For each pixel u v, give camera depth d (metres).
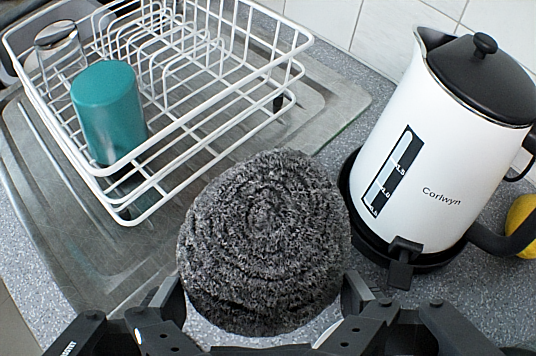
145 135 0.418
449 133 0.277
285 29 0.647
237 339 0.336
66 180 0.404
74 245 0.361
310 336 0.348
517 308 0.391
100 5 0.696
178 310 0.153
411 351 0.124
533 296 0.403
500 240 0.354
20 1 0.646
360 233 0.404
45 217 0.367
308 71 0.578
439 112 0.275
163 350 0.090
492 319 0.380
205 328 0.337
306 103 0.543
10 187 0.376
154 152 0.453
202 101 0.516
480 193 0.314
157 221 0.400
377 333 0.103
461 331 0.104
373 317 0.121
